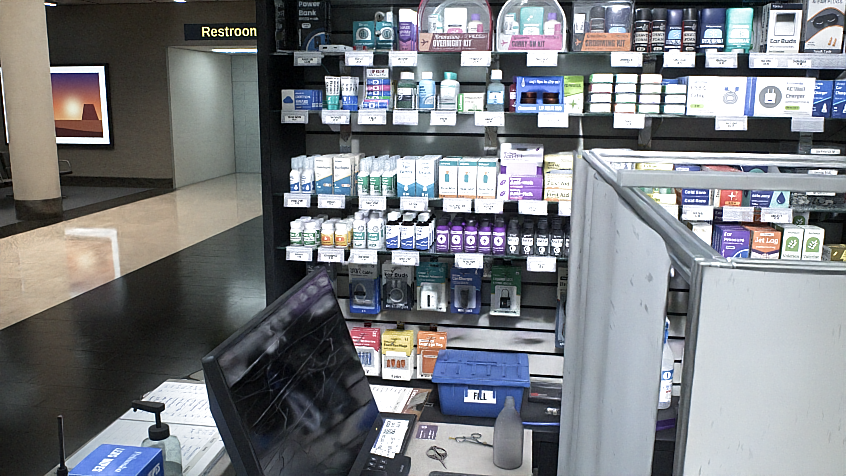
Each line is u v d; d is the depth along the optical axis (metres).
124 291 6.649
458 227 1.947
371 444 1.448
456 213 2.221
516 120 2.136
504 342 2.280
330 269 2.260
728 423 0.424
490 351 2.307
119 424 1.519
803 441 0.413
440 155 2.084
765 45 1.742
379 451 1.776
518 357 2.173
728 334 0.414
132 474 1.071
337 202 1.957
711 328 0.417
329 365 1.362
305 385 1.233
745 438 0.421
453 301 2.202
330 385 1.337
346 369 1.440
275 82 1.967
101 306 6.172
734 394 0.419
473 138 2.167
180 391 1.693
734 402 0.420
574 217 1.150
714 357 0.420
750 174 0.762
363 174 1.956
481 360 2.156
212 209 11.407
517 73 2.109
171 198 12.576
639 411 0.552
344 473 1.275
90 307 6.140
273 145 1.972
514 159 2.019
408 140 2.199
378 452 1.770
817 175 0.760
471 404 2.062
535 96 1.898
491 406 2.056
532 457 2.014
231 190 13.660
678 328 2.185
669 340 2.197
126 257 8.030
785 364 0.406
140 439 1.454
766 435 0.417
